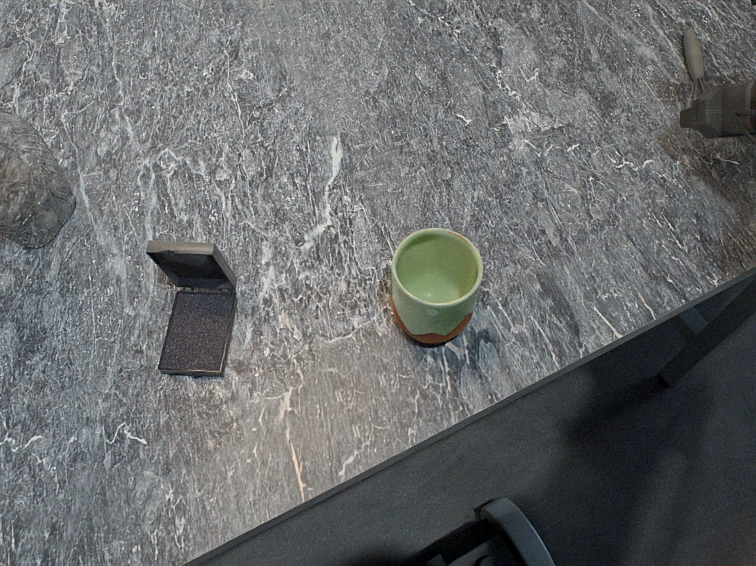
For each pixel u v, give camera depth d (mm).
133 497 567
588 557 1243
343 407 606
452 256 606
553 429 1374
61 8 918
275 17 897
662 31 866
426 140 774
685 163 748
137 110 810
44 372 630
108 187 747
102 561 540
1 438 596
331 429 595
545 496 1304
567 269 678
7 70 854
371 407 605
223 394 615
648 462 1334
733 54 841
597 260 683
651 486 1309
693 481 1312
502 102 804
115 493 569
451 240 583
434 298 653
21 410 610
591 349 631
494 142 770
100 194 742
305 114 800
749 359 1446
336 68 841
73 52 869
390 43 864
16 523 557
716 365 1440
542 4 900
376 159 760
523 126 782
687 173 740
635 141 767
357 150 768
